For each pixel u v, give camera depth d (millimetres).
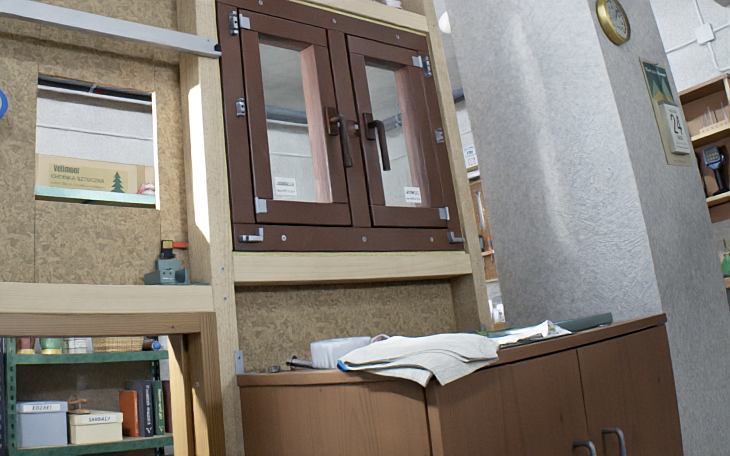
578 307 1402
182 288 1159
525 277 1525
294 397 1017
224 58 1412
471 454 812
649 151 1452
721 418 1255
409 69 1722
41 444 2706
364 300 1451
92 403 3246
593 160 1453
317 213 1386
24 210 1134
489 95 1714
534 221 1540
